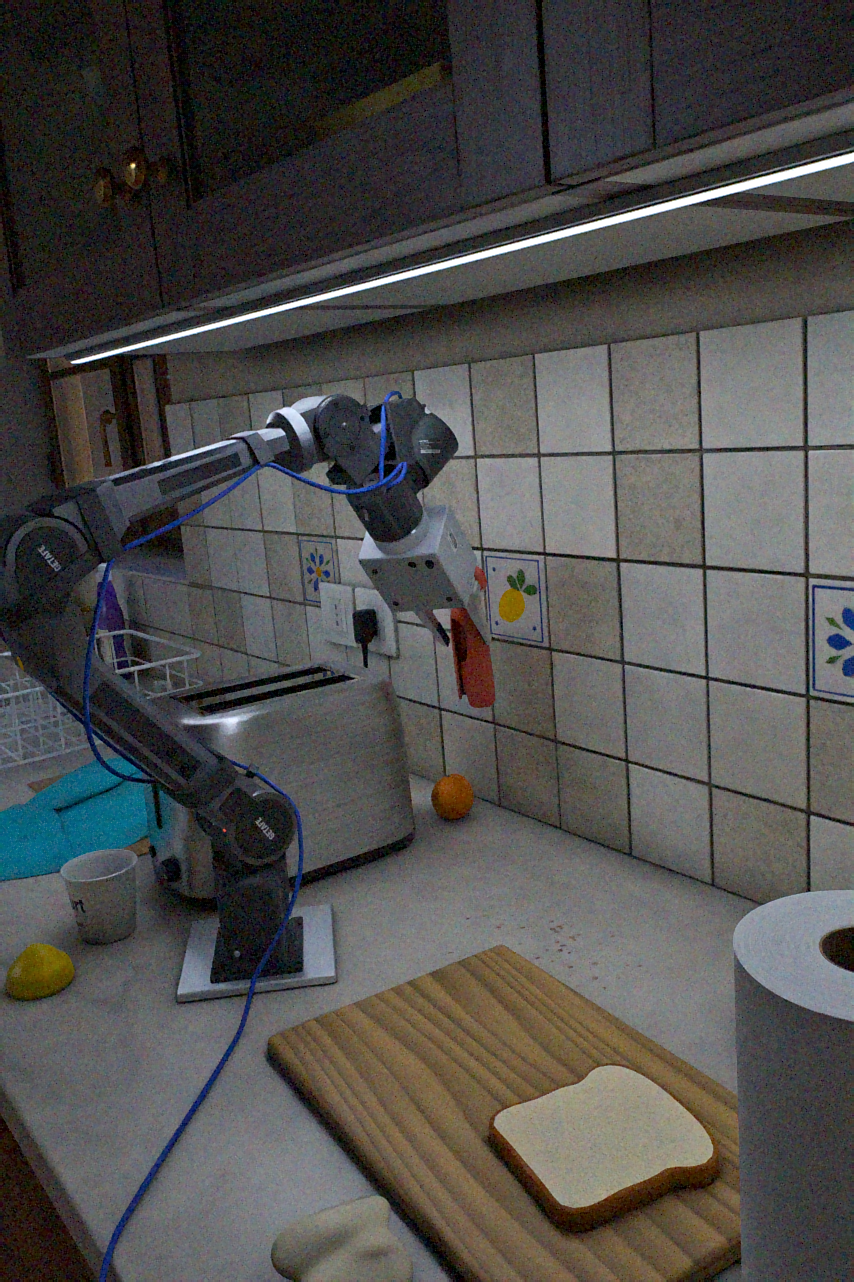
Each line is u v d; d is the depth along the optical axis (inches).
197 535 69.58
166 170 34.91
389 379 49.24
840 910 18.23
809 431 32.38
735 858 37.92
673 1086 27.06
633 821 41.72
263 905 34.28
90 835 49.00
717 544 35.95
